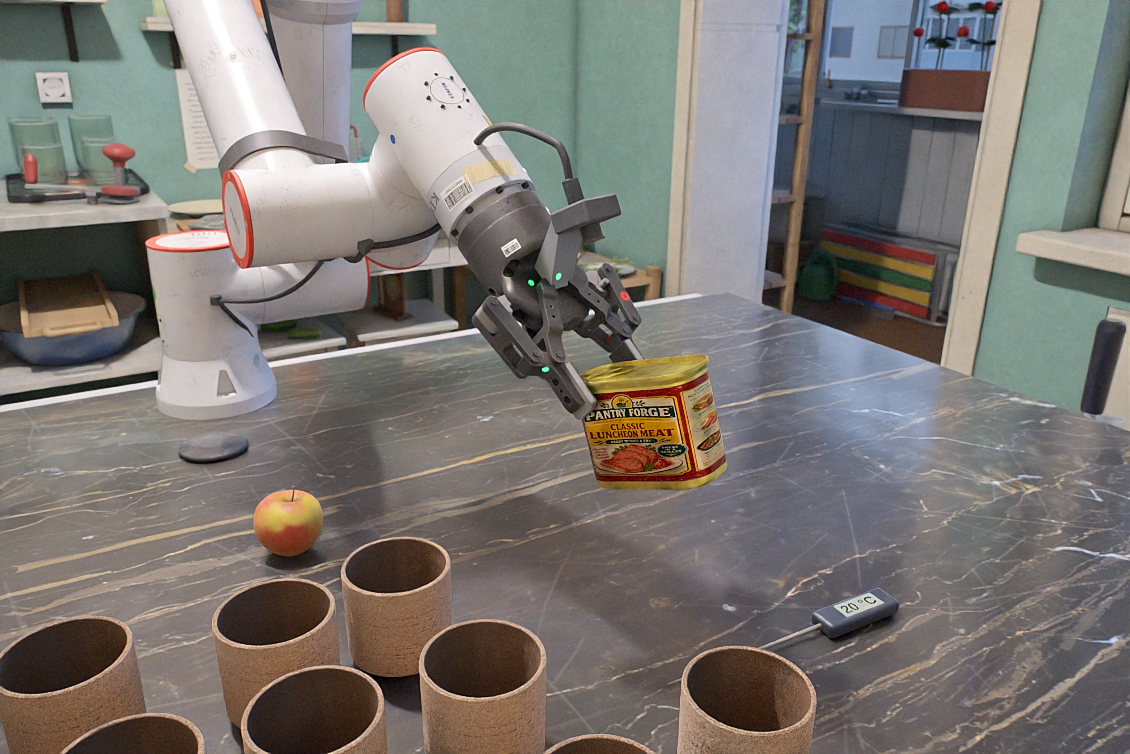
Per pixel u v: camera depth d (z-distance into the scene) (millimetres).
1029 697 641
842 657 682
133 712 564
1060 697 642
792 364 1312
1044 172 1739
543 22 2962
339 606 737
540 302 642
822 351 1369
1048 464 1003
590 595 755
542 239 645
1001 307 1867
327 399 1165
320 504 900
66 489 924
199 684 646
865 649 691
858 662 676
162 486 933
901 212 4315
